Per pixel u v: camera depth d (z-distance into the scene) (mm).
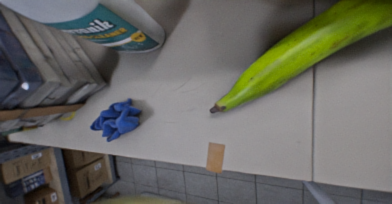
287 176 162
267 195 1036
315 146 149
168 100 200
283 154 160
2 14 166
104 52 228
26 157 891
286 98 152
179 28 181
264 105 160
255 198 1069
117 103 205
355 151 138
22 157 874
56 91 179
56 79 164
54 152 983
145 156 229
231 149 179
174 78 192
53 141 311
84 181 1227
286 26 143
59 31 234
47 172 1010
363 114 132
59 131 299
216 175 1153
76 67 202
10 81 131
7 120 189
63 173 1027
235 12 157
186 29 178
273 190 1017
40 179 989
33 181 939
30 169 905
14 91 148
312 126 148
